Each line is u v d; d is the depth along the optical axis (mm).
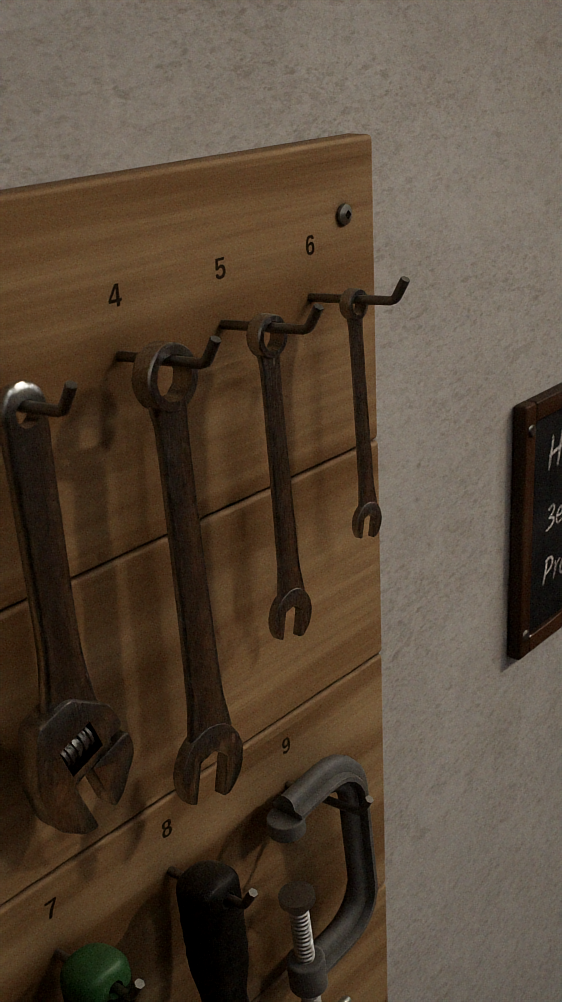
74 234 529
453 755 941
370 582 765
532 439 906
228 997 660
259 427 651
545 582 982
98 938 638
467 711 944
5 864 576
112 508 581
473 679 940
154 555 610
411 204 749
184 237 580
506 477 913
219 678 606
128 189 547
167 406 544
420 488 824
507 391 888
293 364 662
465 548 888
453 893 991
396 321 762
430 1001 1000
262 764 717
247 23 610
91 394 556
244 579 668
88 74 542
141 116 570
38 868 593
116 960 592
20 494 493
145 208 558
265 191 617
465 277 813
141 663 619
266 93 631
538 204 866
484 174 804
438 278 788
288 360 658
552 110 854
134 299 564
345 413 708
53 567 512
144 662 620
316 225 653
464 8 749
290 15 633
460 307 816
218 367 617
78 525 567
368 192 681
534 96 832
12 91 514
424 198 758
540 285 892
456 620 900
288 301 648
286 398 664
